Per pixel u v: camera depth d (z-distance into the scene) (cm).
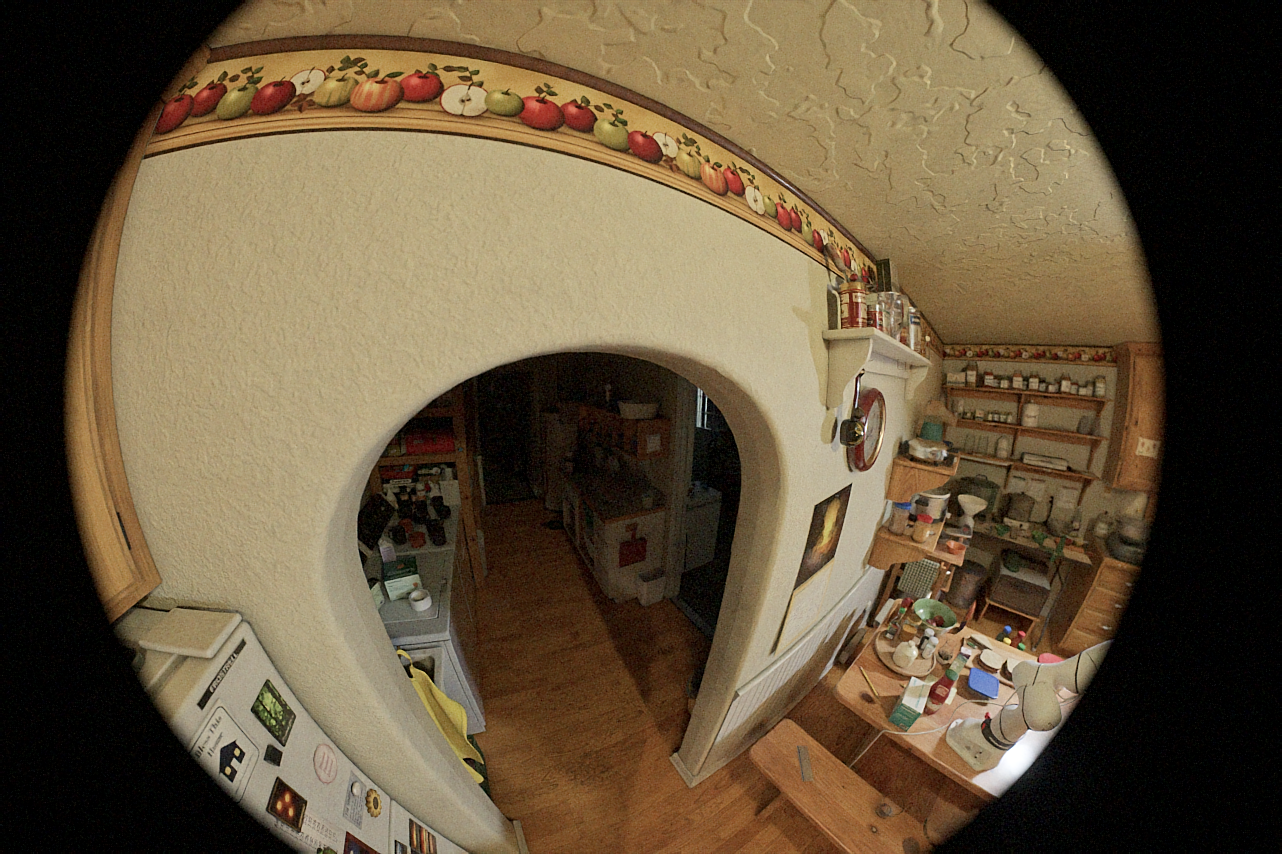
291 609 19.9
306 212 18.3
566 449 385.2
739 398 53.1
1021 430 125.8
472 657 125.3
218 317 15.2
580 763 89.0
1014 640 79.2
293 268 18.8
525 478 523.1
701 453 517.0
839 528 79.5
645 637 181.8
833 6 12.1
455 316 27.5
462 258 27.0
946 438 190.9
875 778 52.8
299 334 20.2
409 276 24.8
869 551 110.8
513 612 201.1
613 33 21.2
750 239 45.6
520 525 349.8
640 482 262.5
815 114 29.5
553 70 26.2
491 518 361.5
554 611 207.1
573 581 248.2
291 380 20.2
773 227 48.5
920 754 33.3
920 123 22.7
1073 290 37.6
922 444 95.8
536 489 445.2
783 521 60.2
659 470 236.8
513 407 613.8
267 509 19.2
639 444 210.7
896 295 59.7
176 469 13.1
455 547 155.6
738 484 365.6
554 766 86.2
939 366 179.1
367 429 24.6
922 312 119.2
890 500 116.5
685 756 83.6
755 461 64.7
